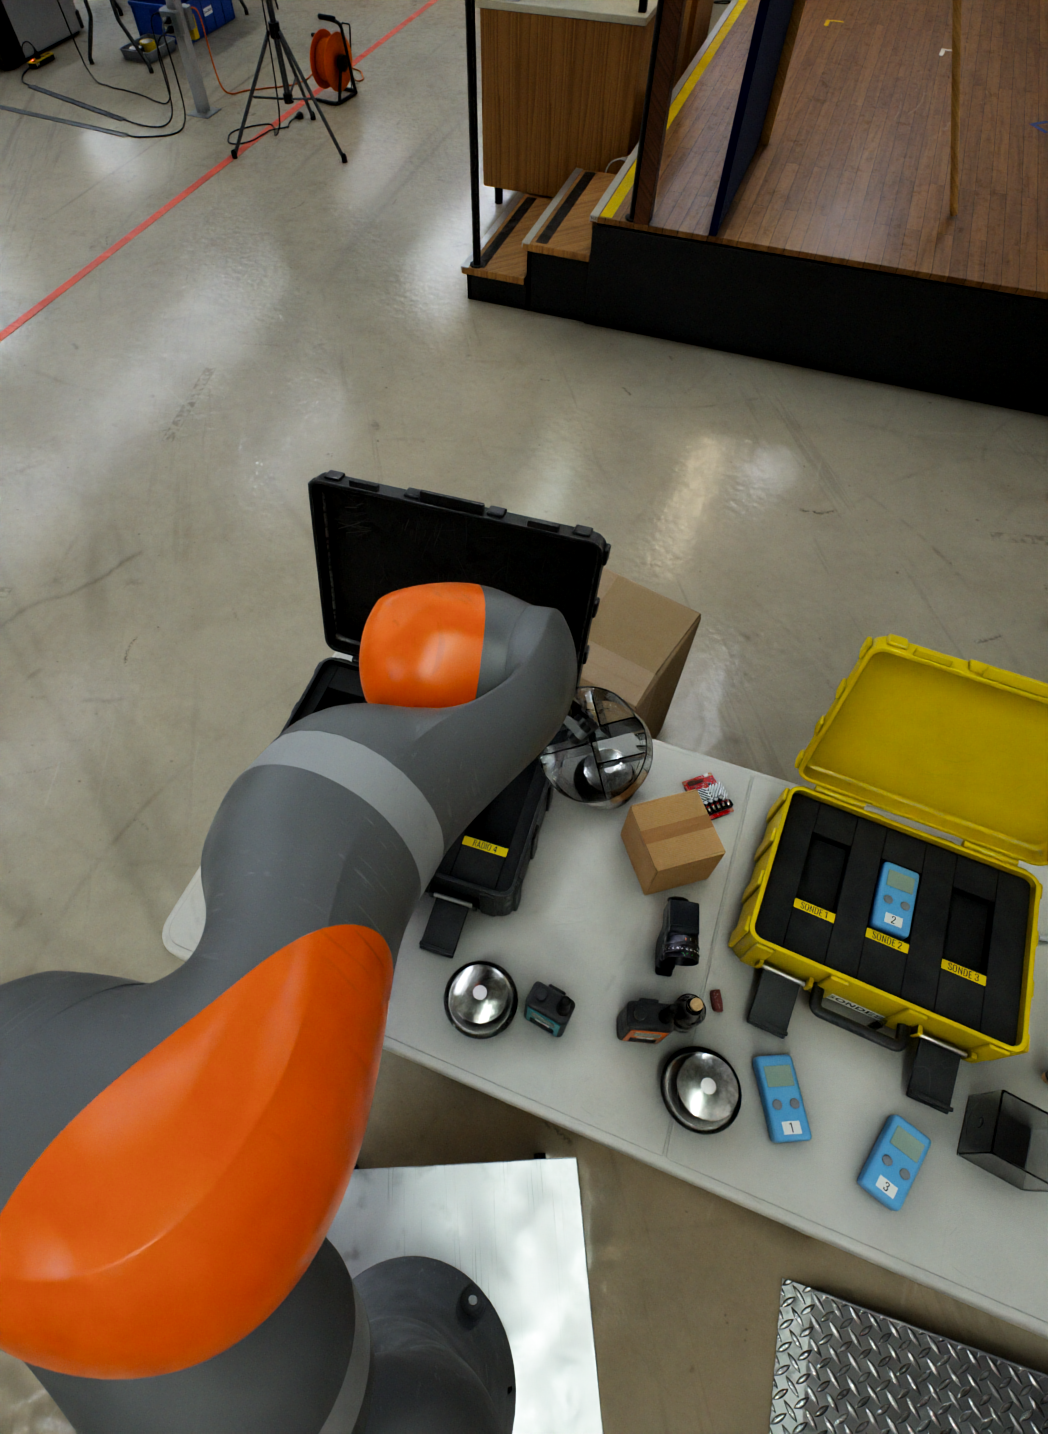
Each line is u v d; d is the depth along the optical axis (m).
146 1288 0.240
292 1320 0.367
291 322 3.224
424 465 2.711
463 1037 0.982
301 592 2.387
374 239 3.602
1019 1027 0.900
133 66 4.857
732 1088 0.887
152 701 2.167
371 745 0.433
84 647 2.277
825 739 1.041
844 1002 0.984
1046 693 0.849
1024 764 0.939
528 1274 0.863
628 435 2.787
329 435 2.810
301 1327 0.368
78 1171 0.252
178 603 2.368
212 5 5.111
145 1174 0.251
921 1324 1.388
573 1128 0.927
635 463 2.702
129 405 2.924
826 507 2.566
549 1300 0.850
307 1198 0.276
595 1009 0.999
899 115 3.287
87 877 1.879
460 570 1.052
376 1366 0.532
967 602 2.330
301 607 2.353
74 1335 0.241
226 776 2.031
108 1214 0.244
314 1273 0.392
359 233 3.636
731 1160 0.903
